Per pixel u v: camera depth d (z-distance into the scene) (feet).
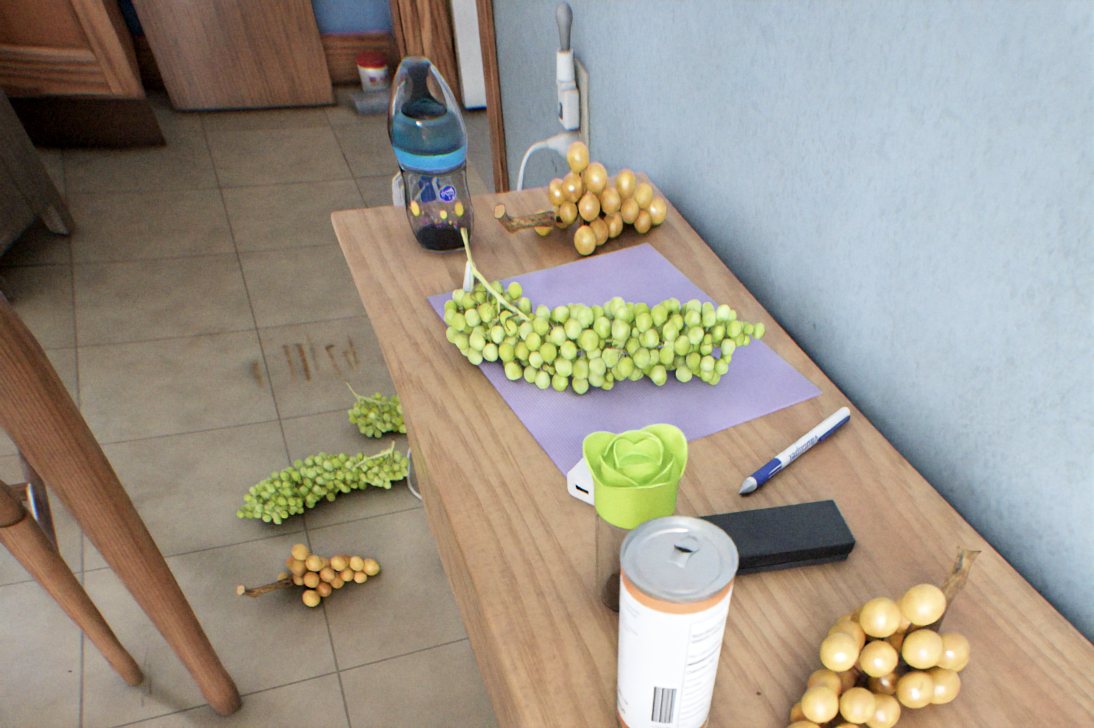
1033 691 1.610
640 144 3.291
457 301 2.259
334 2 7.345
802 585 1.789
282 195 6.347
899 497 1.979
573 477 1.914
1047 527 1.831
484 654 2.858
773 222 2.538
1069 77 1.581
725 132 2.683
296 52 7.092
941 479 2.102
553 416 2.161
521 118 4.648
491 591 1.764
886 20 1.956
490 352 2.220
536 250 2.735
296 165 6.663
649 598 1.202
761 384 2.265
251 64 7.048
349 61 7.590
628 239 2.794
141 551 2.704
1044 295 1.708
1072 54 1.569
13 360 2.193
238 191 6.343
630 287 2.585
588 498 1.936
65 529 4.050
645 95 3.154
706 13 2.643
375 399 4.567
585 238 2.658
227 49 6.957
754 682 1.615
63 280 5.442
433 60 7.187
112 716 3.375
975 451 1.971
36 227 5.818
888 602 1.459
